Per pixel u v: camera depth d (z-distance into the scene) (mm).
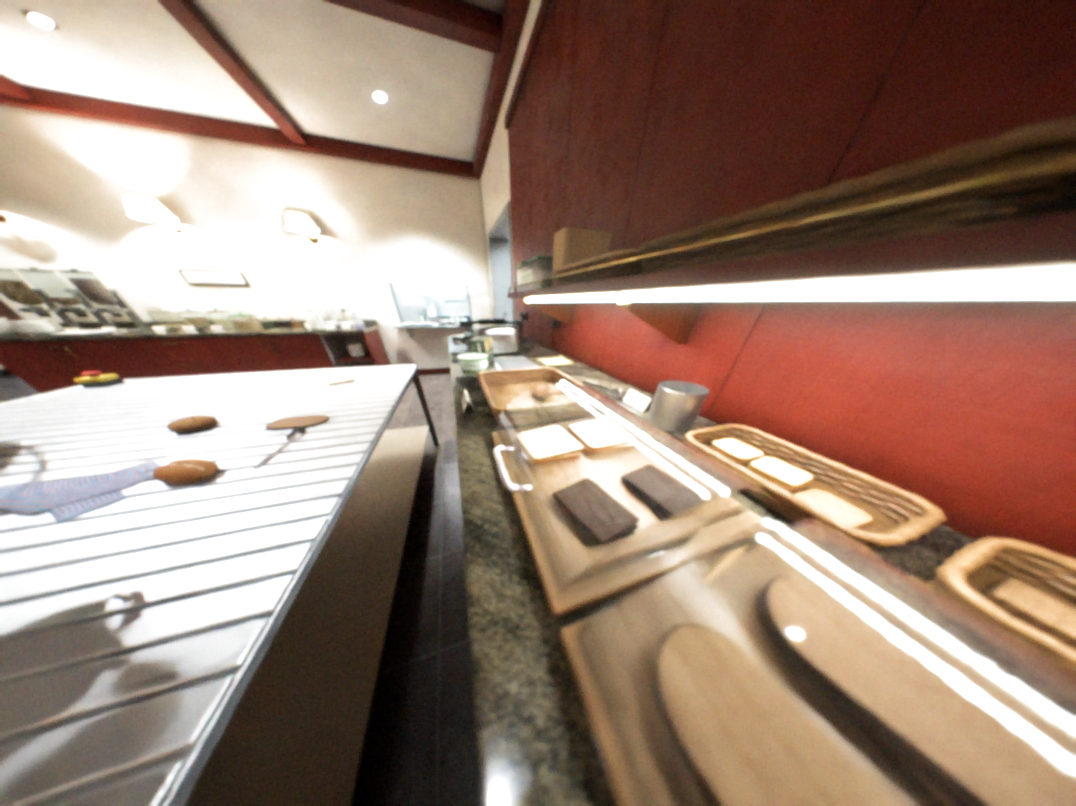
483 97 1667
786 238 231
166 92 1653
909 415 341
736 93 455
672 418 541
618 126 728
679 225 606
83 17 1217
